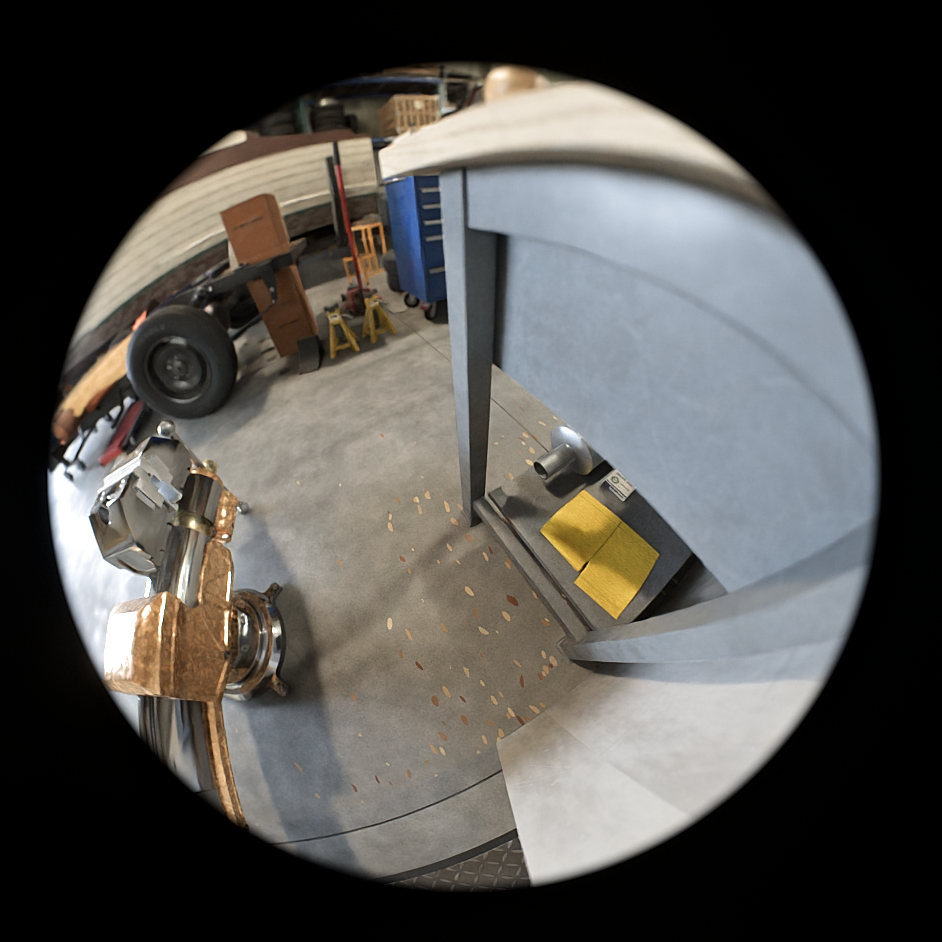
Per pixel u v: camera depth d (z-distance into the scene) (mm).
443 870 217
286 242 1213
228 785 241
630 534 648
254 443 1139
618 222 123
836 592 73
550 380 335
